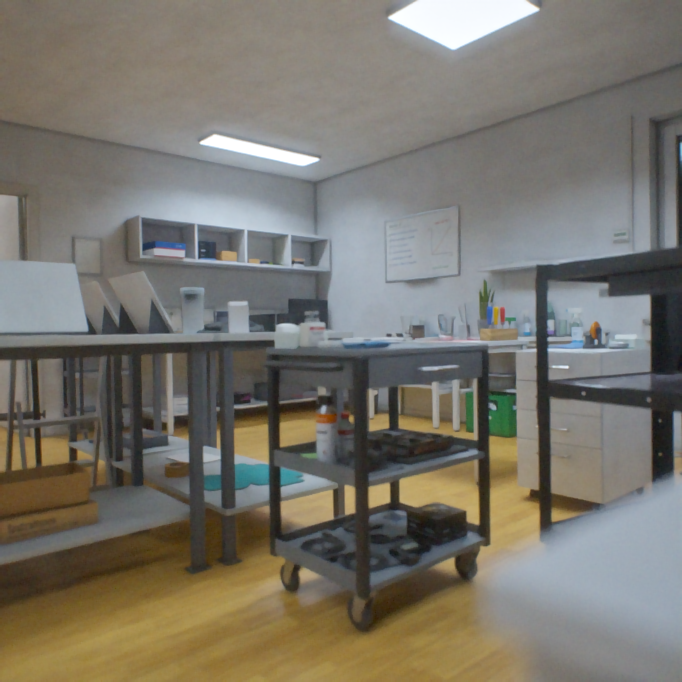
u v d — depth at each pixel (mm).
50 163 4965
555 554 286
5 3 3063
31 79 3975
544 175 4663
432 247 5535
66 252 5048
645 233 4096
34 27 3306
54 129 4946
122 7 3119
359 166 6215
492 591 263
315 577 2020
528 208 4776
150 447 3354
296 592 1906
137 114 4640
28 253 4878
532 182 4744
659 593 243
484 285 4930
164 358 5631
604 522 332
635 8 3214
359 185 6286
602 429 2595
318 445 1809
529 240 4775
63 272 2322
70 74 3909
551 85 4217
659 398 1559
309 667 1479
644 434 2891
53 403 4978
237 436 4790
